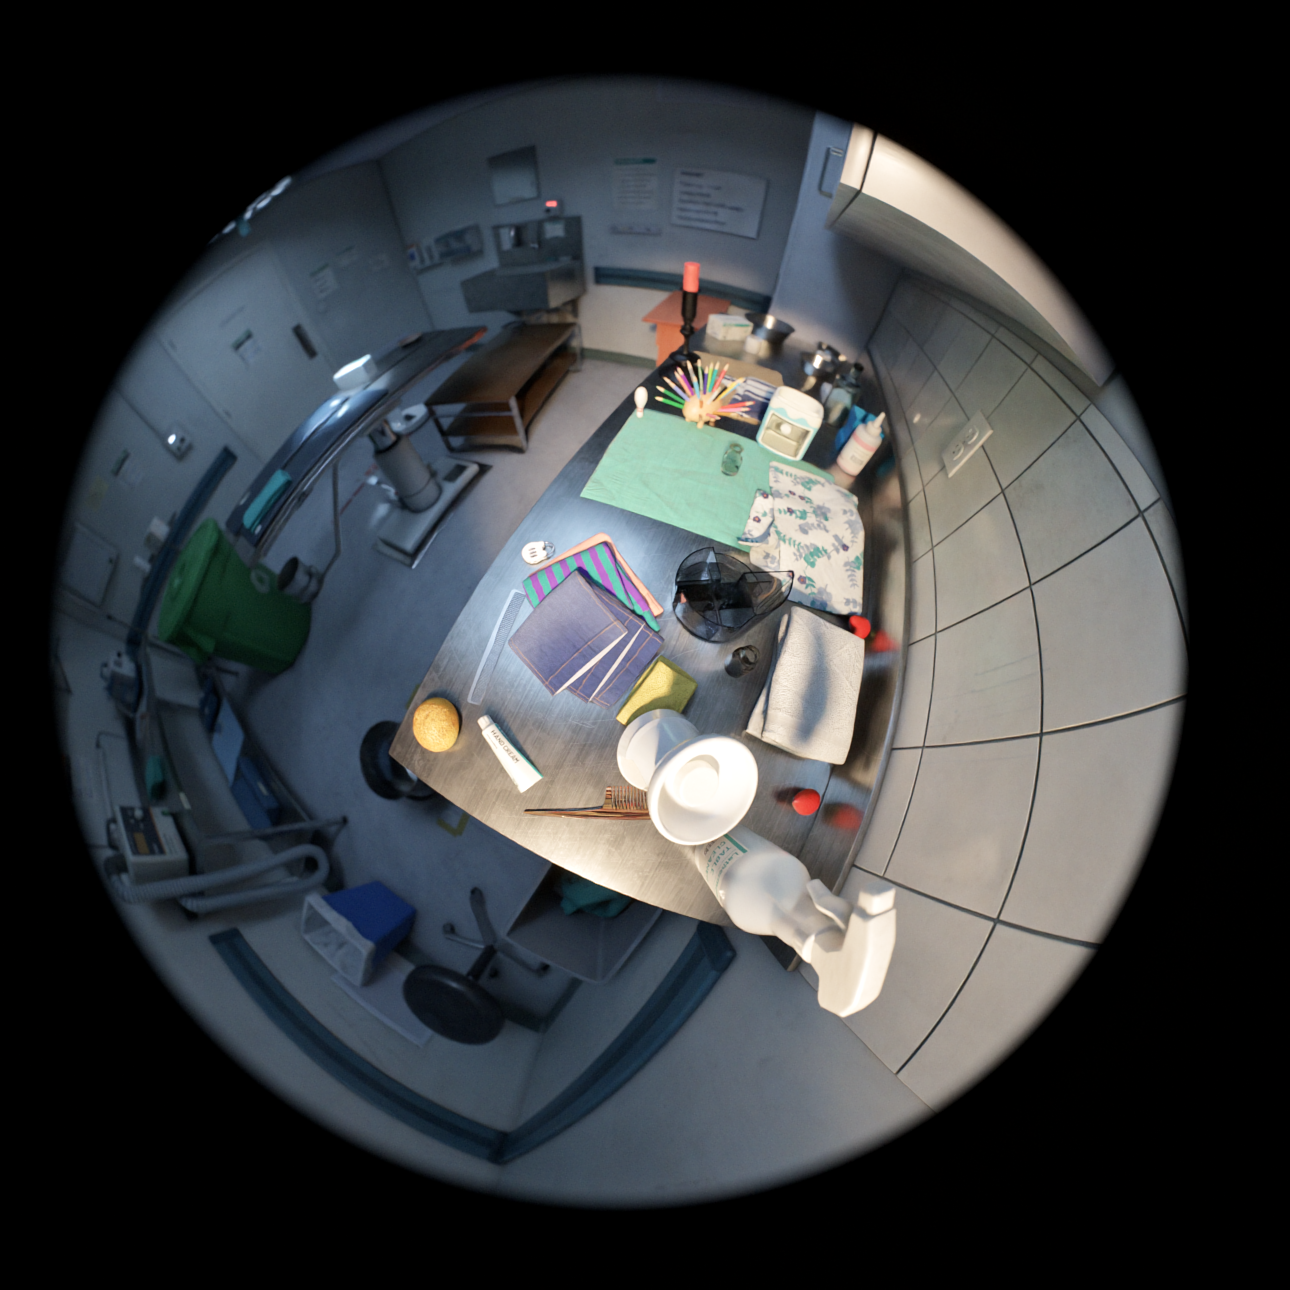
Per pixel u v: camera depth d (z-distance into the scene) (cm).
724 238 90.5
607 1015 51.3
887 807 26.3
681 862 35.9
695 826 28.2
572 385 202.6
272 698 130.8
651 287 140.8
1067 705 8.7
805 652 37.0
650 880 35.2
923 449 37.5
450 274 148.0
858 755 34.7
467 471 164.9
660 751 31.3
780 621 42.9
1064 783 6.9
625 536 50.1
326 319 111.3
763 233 77.8
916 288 29.9
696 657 44.2
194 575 61.4
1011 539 17.6
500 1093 34.6
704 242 97.7
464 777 39.3
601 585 45.6
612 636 43.3
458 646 44.9
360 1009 43.7
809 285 62.0
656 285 138.2
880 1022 8.6
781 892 19.2
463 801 38.3
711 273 118.0
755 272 105.9
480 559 154.1
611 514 51.5
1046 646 12.1
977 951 6.4
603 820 37.8
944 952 9.1
